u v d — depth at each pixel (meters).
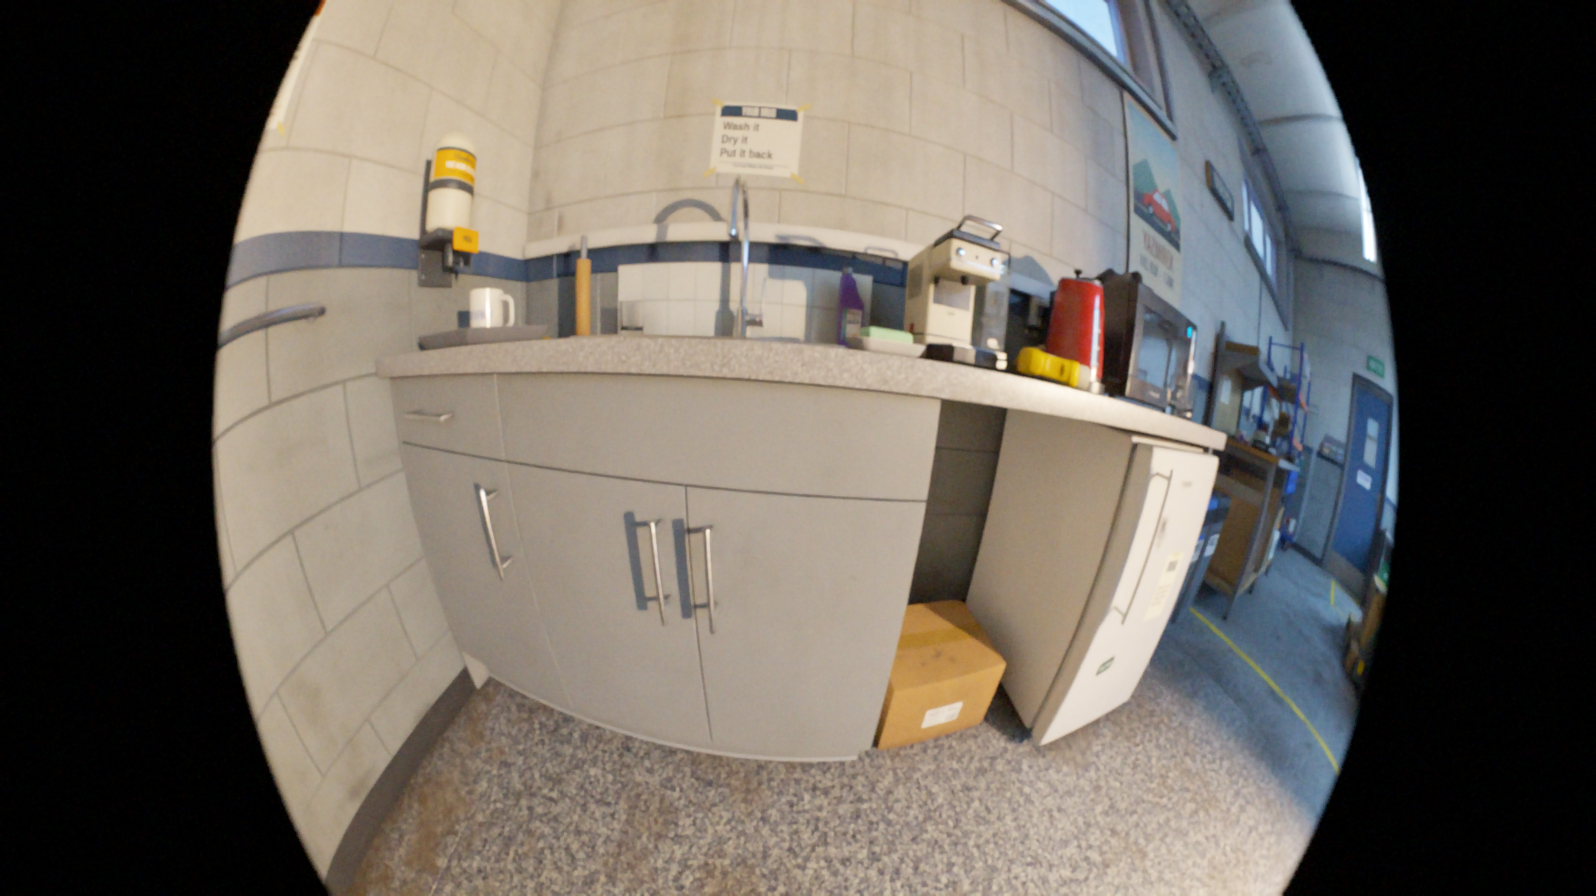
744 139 0.805
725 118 0.785
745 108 0.780
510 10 0.404
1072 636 0.616
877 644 0.535
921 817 0.567
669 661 0.533
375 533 0.324
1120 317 0.563
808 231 0.849
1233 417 1.054
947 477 1.075
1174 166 0.748
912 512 0.476
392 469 0.388
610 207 0.826
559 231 0.826
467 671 0.569
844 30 0.722
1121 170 0.802
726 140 0.802
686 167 0.816
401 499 0.414
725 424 0.434
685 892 0.395
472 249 0.488
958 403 1.015
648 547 0.475
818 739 0.599
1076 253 0.896
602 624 0.512
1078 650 0.583
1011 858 0.429
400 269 0.357
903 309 0.942
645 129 0.775
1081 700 0.605
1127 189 0.820
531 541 0.469
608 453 0.437
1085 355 0.519
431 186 0.360
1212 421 1.020
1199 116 0.641
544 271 0.852
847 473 0.457
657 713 0.572
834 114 0.796
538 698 0.663
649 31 0.683
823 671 0.546
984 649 0.778
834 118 0.800
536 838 0.365
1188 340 0.526
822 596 0.504
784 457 0.448
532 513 0.456
